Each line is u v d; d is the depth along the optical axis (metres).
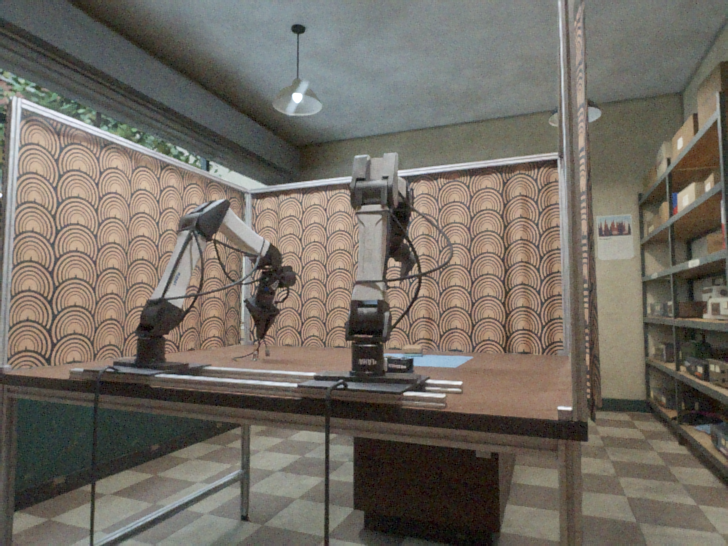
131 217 1.600
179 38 3.401
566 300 1.625
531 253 1.716
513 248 1.746
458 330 1.801
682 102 4.230
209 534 1.911
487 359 1.510
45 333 1.325
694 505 2.187
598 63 3.744
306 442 3.248
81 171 1.433
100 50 2.950
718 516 2.068
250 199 2.178
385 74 3.929
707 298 2.944
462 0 2.983
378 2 3.004
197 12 3.103
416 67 3.815
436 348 1.827
